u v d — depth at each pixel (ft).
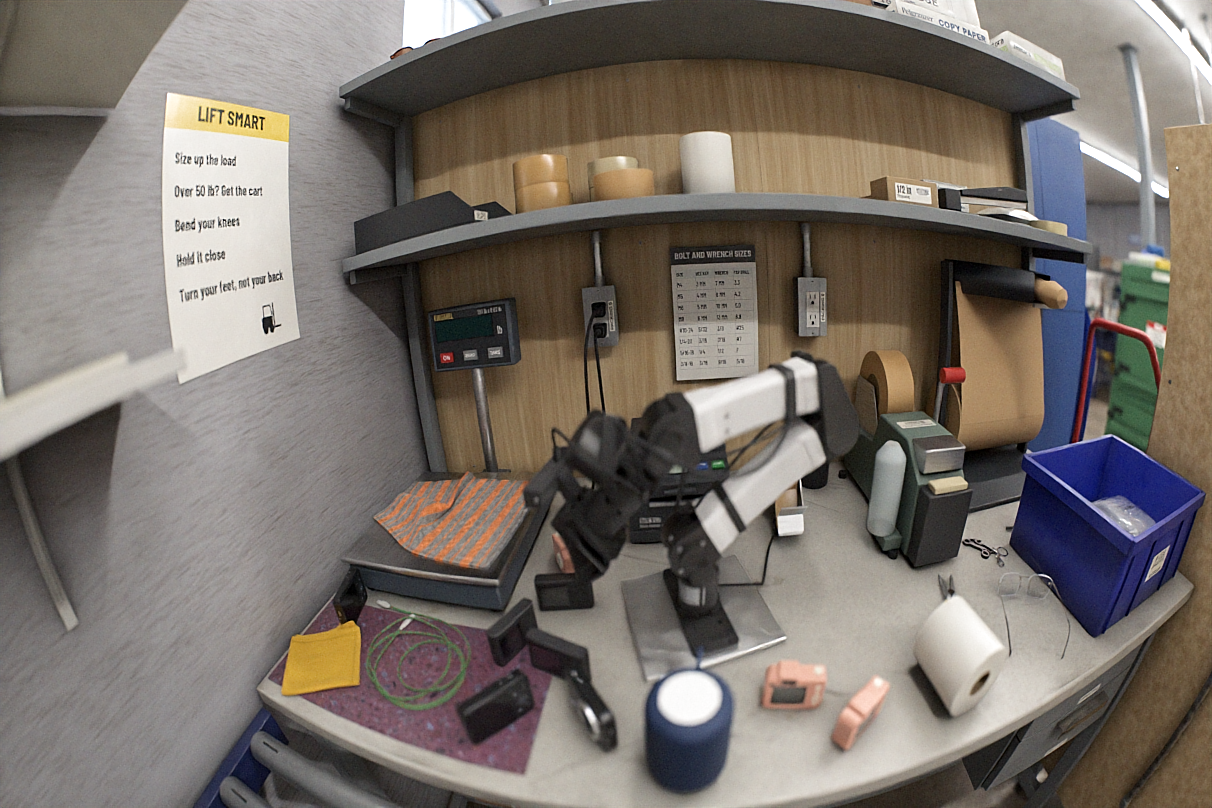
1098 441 1.652
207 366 1.449
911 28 1.710
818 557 2.376
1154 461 1.166
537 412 3.659
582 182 3.151
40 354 0.468
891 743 1.162
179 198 1.145
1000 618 1.462
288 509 2.029
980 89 2.145
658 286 3.294
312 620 2.028
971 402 2.573
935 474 2.018
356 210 2.716
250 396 1.775
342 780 1.192
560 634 2.080
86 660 0.510
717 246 3.111
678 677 1.309
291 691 1.476
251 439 1.770
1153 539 0.797
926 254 2.918
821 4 1.781
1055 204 2.509
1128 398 4.204
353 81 2.177
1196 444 0.802
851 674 1.549
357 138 2.601
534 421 3.682
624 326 3.401
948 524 1.911
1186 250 0.777
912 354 3.151
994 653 1.034
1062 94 1.546
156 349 1.113
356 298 2.802
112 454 0.845
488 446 3.403
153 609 0.947
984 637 1.112
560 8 1.983
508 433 3.739
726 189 2.355
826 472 3.088
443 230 2.406
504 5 5.343
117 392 0.549
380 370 3.132
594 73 2.906
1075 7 2.876
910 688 1.360
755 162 2.959
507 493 2.945
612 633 2.068
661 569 2.518
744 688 1.637
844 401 1.776
